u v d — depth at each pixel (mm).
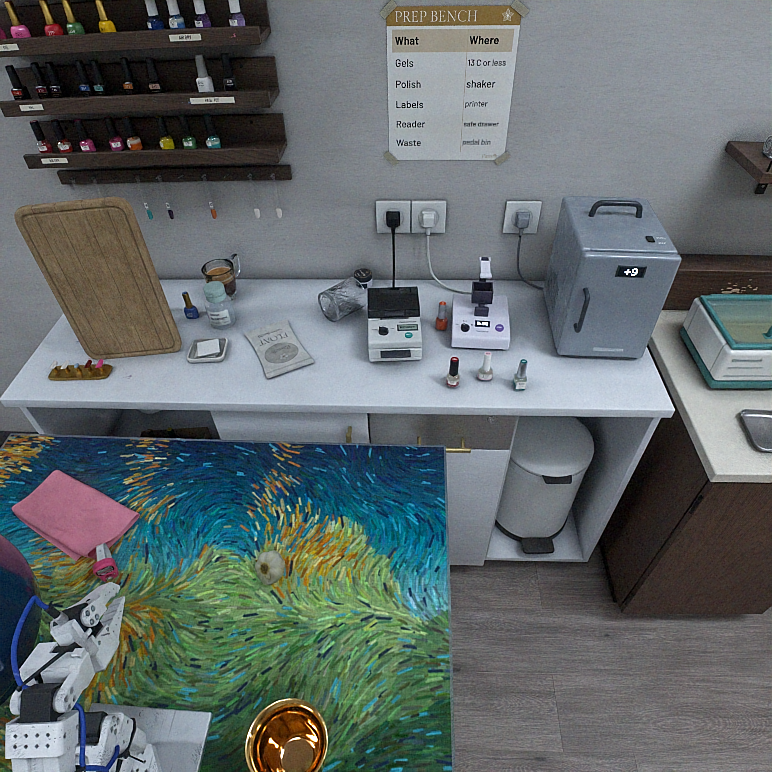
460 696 1435
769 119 1113
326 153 1214
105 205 984
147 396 1148
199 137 1186
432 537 854
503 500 1586
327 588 798
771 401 1150
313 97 1130
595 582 1652
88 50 988
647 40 1024
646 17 997
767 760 1299
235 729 667
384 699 689
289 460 969
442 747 649
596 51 1043
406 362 1206
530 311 1328
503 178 1238
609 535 1602
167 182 1277
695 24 999
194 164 1243
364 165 1231
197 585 805
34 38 974
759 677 1439
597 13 997
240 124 1163
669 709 1394
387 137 1183
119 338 1199
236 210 1323
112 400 1142
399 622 760
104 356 1229
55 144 1206
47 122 1171
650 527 1324
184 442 1004
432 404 1113
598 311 1100
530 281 1419
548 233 1332
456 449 1166
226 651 736
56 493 916
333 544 850
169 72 1092
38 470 964
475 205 1288
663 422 1267
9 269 1472
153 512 897
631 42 1028
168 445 1000
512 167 1219
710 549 1229
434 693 693
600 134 1157
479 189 1260
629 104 1110
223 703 689
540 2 990
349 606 778
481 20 1014
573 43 1036
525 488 1470
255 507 901
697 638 1521
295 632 753
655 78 1071
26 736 457
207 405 1136
